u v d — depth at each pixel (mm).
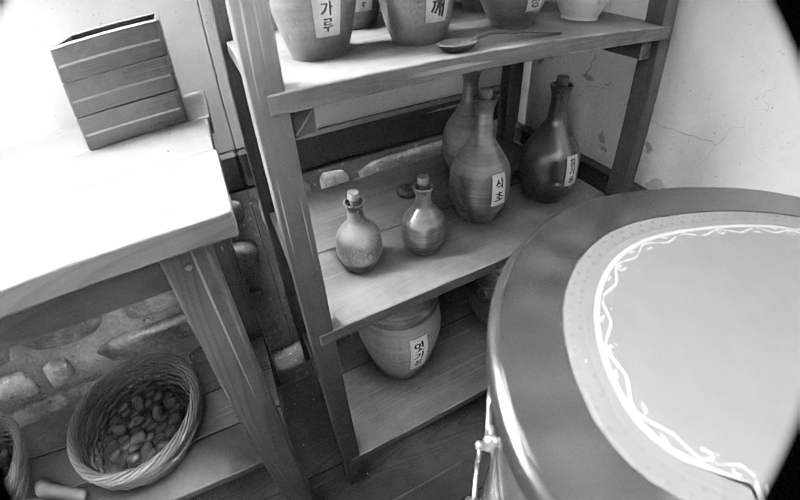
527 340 274
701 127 715
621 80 852
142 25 517
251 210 992
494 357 269
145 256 373
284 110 426
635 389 237
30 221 408
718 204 385
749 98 612
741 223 359
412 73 471
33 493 692
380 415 941
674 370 244
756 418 208
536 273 325
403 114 1049
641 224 368
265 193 889
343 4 476
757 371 233
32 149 603
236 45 387
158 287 439
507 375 253
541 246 352
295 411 1093
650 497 186
